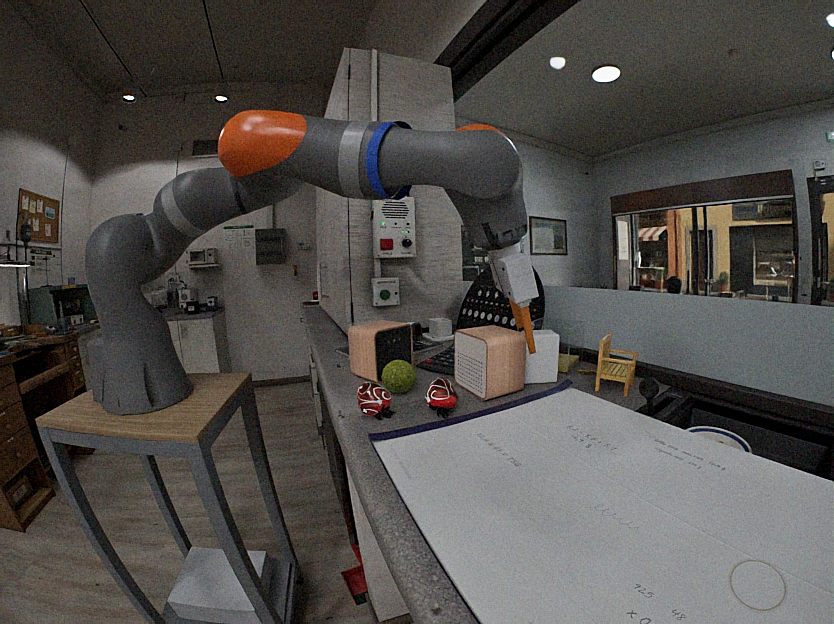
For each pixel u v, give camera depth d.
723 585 0.084
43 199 1.424
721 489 0.164
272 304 3.036
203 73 2.334
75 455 1.269
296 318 3.142
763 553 0.086
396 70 0.869
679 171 3.335
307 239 3.129
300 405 2.602
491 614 0.121
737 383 0.314
